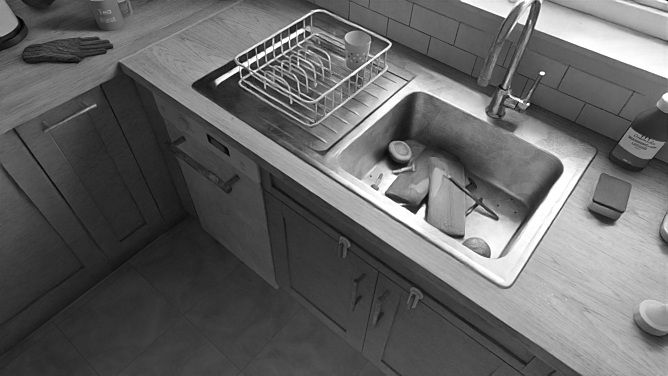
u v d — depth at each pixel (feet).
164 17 4.726
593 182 3.406
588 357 2.562
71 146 4.429
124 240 5.642
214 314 5.776
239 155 3.918
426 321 3.530
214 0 4.978
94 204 4.982
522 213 3.901
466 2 3.861
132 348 5.480
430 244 3.013
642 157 3.361
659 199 3.316
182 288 5.996
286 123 3.759
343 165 3.700
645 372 2.520
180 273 6.137
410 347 4.088
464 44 4.076
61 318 5.701
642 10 3.512
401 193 3.907
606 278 2.887
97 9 4.343
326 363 5.418
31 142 4.073
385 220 3.130
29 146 4.078
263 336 5.608
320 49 3.955
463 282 2.838
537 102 3.950
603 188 3.232
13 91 3.899
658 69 3.295
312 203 3.658
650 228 3.147
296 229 4.186
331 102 3.947
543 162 3.664
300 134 3.678
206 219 5.796
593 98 3.619
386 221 3.124
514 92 4.036
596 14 3.726
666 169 3.510
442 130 4.151
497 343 3.082
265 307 5.853
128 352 5.449
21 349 5.450
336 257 3.977
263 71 4.069
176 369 5.335
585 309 2.747
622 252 3.015
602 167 3.508
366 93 4.039
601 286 2.849
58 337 5.549
